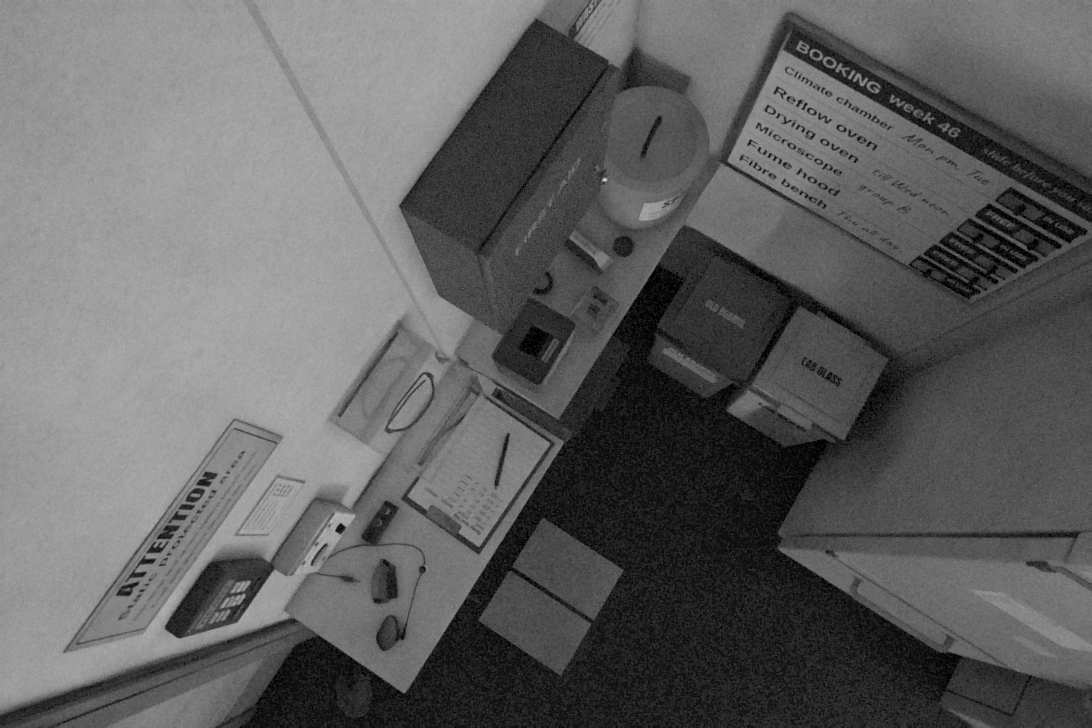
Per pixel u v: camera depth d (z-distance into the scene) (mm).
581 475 2895
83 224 616
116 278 685
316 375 1228
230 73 670
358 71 848
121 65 563
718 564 2839
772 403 2481
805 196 1985
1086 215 1502
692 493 2890
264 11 665
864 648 2789
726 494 2892
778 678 2762
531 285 1530
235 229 806
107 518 900
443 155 1162
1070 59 1252
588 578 2813
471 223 1141
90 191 603
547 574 2812
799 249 2266
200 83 644
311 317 1092
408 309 1454
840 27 1462
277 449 1256
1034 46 1268
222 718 2389
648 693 2742
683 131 1818
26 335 627
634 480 2895
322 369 1237
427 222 1140
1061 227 1560
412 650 1857
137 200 655
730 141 1954
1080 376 1487
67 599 921
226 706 2350
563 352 1897
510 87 1188
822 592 2826
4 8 464
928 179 1667
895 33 1402
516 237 1210
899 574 1945
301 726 2694
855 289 2284
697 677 2756
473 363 1954
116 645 1120
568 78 1193
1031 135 1429
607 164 1792
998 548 1406
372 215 1084
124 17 543
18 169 535
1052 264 1673
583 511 2868
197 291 807
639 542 2849
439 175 1155
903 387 2438
